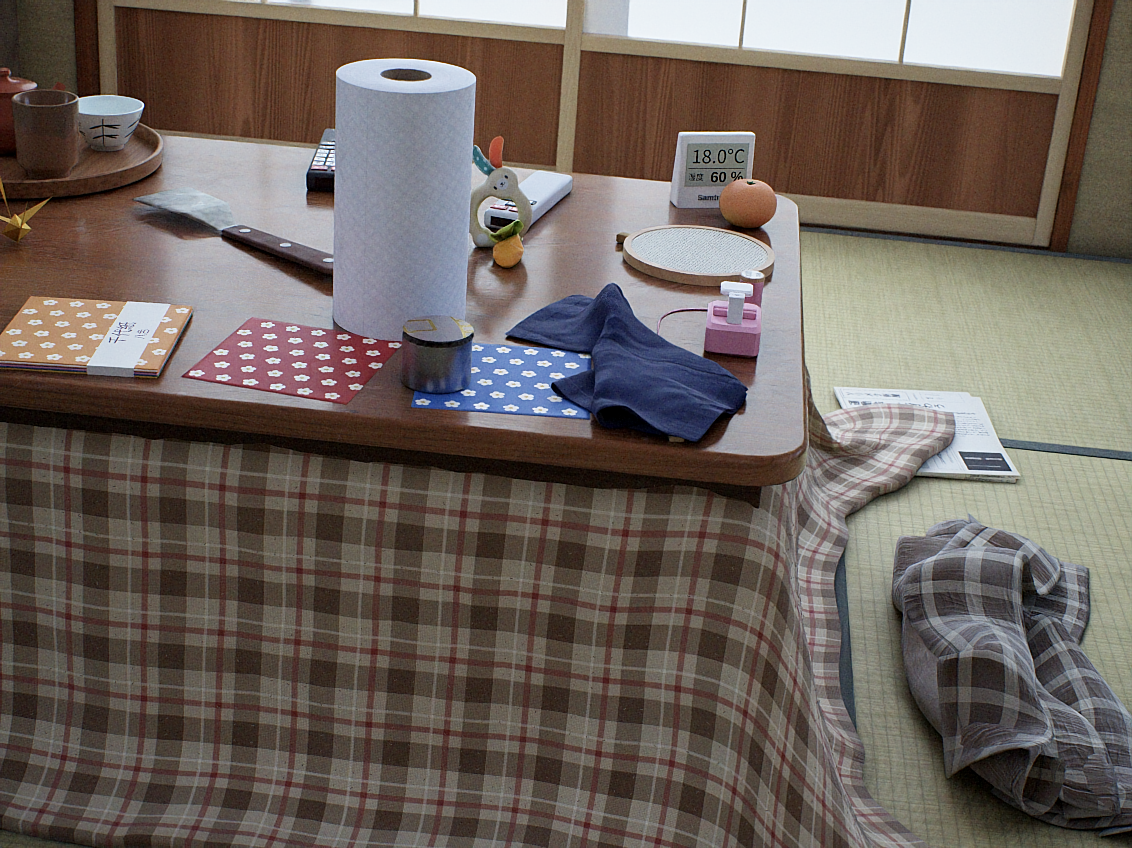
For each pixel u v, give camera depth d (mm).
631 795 1544
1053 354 2750
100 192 1934
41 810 1550
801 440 1462
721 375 1539
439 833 1553
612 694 1540
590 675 1538
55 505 1539
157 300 1654
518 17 3213
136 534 1539
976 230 3225
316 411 1455
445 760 1572
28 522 1548
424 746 1571
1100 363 2728
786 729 1498
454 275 1603
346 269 1592
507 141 3296
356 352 1570
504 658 1545
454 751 1570
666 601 1504
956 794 1685
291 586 1544
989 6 3081
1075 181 3157
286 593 1547
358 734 1571
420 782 1570
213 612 1559
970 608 1859
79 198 1912
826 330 2779
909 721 1794
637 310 1710
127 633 1569
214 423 1466
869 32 3123
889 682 1858
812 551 2071
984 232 3225
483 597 1525
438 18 3207
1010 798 1671
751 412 1507
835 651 1881
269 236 1810
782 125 3194
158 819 1546
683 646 1508
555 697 1550
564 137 3239
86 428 1522
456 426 1446
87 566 1554
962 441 2405
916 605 1879
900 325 2821
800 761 1499
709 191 2018
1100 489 2318
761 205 1937
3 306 1616
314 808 1564
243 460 1512
